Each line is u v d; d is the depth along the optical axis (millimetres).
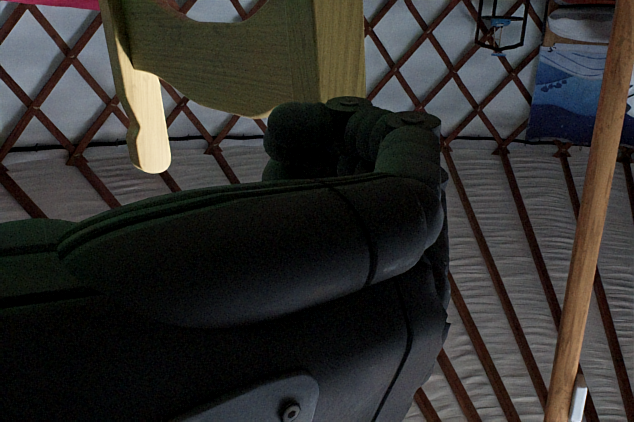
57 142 3212
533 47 4279
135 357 70
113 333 69
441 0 4155
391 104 4281
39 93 3037
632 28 1425
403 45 4185
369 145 129
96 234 73
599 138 1498
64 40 3129
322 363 87
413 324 97
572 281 1594
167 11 675
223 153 3826
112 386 68
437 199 99
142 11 707
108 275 71
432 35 4168
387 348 94
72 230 75
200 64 651
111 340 69
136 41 734
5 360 62
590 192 1532
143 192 3286
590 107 4174
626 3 1416
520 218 3870
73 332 66
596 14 3574
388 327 93
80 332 67
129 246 73
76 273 70
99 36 3257
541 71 4205
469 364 2982
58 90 3157
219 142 3801
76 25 3161
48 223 77
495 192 4077
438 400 2790
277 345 83
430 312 100
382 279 93
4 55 2919
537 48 4223
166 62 704
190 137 3713
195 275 74
